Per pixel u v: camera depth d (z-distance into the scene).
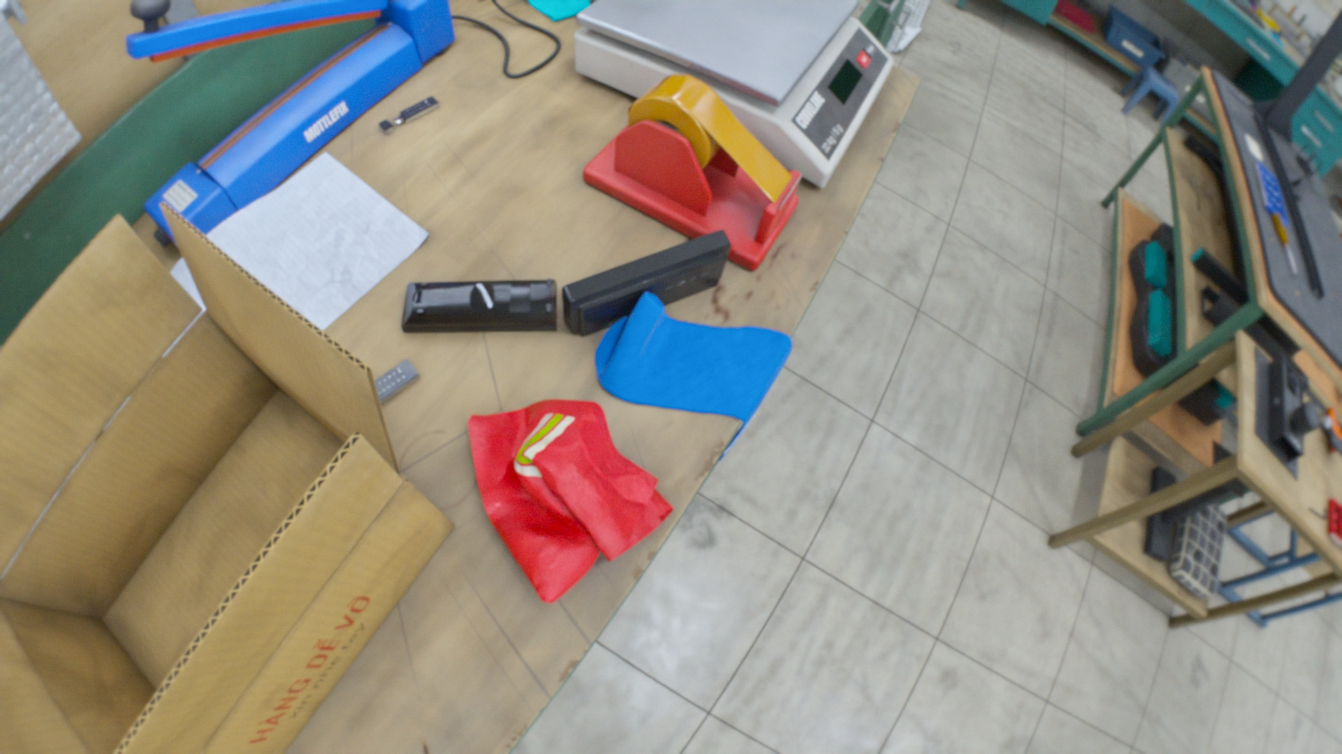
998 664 1.068
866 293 1.575
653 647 1.147
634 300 0.525
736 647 1.141
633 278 0.506
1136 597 1.093
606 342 0.535
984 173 1.833
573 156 0.657
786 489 1.312
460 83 0.727
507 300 0.535
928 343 1.495
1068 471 1.292
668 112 0.525
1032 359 1.465
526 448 0.417
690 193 0.571
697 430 0.499
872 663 1.103
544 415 0.459
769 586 1.204
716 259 0.529
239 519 0.452
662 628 1.167
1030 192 1.798
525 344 0.541
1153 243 1.391
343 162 0.661
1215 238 1.126
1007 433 1.357
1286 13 1.388
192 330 0.390
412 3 0.664
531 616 0.425
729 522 1.279
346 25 0.758
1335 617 0.864
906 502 1.283
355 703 0.386
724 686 1.100
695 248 0.521
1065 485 1.274
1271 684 0.841
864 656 1.113
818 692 1.081
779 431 1.383
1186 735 0.857
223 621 0.200
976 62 2.197
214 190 0.569
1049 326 1.519
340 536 0.281
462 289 0.541
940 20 2.361
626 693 1.099
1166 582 0.965
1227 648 0.952
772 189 0.534
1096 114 2.092
